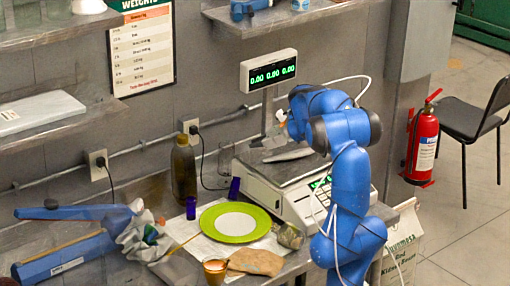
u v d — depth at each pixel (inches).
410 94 154.84
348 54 137.41
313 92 92.36
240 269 101.24
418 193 186.32
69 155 106.84
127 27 104.63
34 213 95.42
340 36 134.11
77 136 106.47
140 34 106.46
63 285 98.59
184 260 100.25
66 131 92.17
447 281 156.73
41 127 91.41
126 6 103.23
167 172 118.11
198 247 106.21
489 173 195.46
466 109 184.87
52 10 90.57
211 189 119.22
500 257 164.26
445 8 143.77
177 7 108.98
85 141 107.67
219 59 117.95
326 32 131.36
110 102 97.83
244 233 108.83
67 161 107.01
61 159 106.23
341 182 82.26
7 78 96.24
